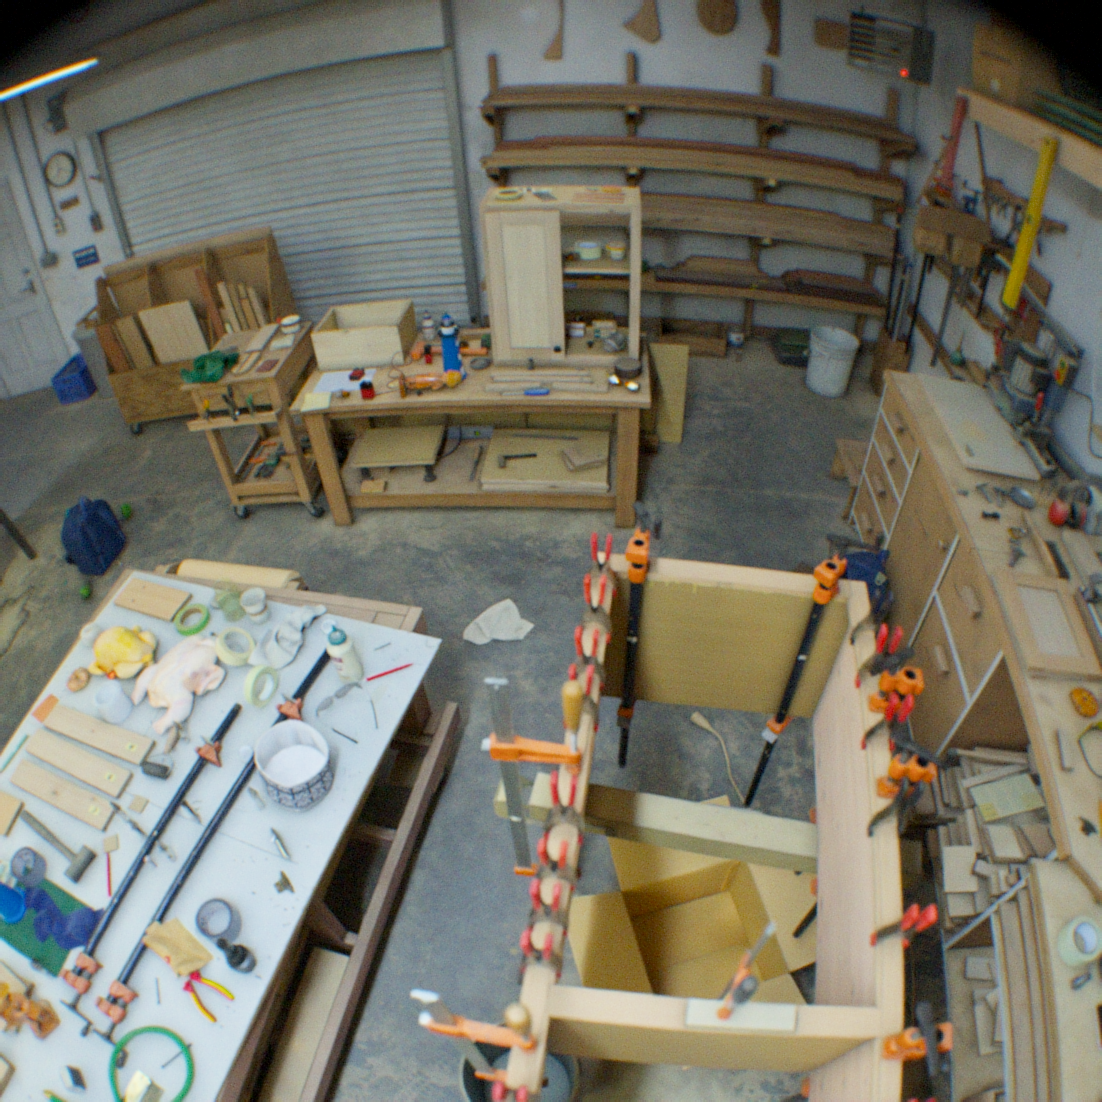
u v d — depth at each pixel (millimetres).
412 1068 2100
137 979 1544
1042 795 2099
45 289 4292
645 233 4046
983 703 2068
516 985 2249
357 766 1870
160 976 1551
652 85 3068
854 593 1553
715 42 2859
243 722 1967
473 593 3215
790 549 3298
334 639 1896
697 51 2931
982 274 2603
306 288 4448
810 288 3862
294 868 1712
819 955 1533
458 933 2358
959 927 2043
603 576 1399
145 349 3728
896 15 2403
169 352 3766
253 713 1983
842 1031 1031
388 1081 2076
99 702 1967
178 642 2157
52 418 4701
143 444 4225
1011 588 1892
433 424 3765
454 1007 2214
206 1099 1381
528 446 3470
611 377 2849
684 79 3107
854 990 1249
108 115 2965
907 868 1657
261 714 1980
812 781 2606
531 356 2950
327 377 3074
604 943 2017
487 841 2545
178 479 3926
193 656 1985
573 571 3262
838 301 3857
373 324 3195
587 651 1489
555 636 3052
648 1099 2012
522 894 2428
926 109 2791
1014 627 1824
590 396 2833
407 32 2750
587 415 3644
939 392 2465
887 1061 992
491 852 2521
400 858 2271
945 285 3195
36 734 1960
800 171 3221
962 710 2162
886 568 2889
